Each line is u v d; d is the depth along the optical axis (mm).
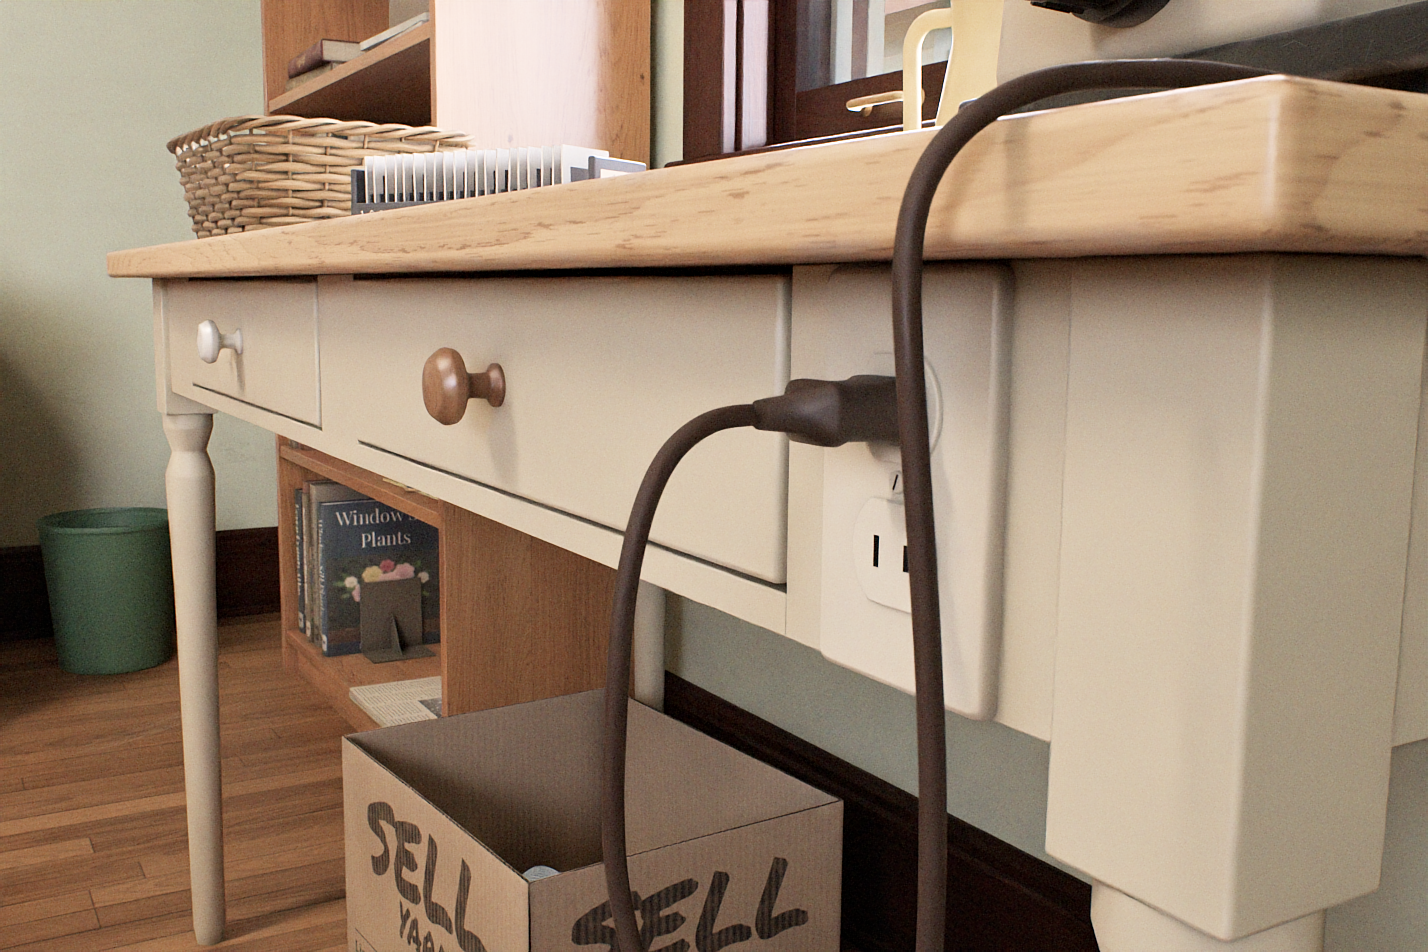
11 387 2692
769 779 1307
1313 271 259
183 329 1294
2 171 2638
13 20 2616
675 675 1858
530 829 1521
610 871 329
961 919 1340
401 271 674
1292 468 263
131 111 2741
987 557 329
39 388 2718
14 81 2629
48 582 2494
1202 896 276
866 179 295
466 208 504
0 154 2633
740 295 424
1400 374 277
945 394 338
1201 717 274
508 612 1760
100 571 2453
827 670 1546
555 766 1529
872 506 363
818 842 1207
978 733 1328
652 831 1498
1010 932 1280
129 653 2505
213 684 1441
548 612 1789
